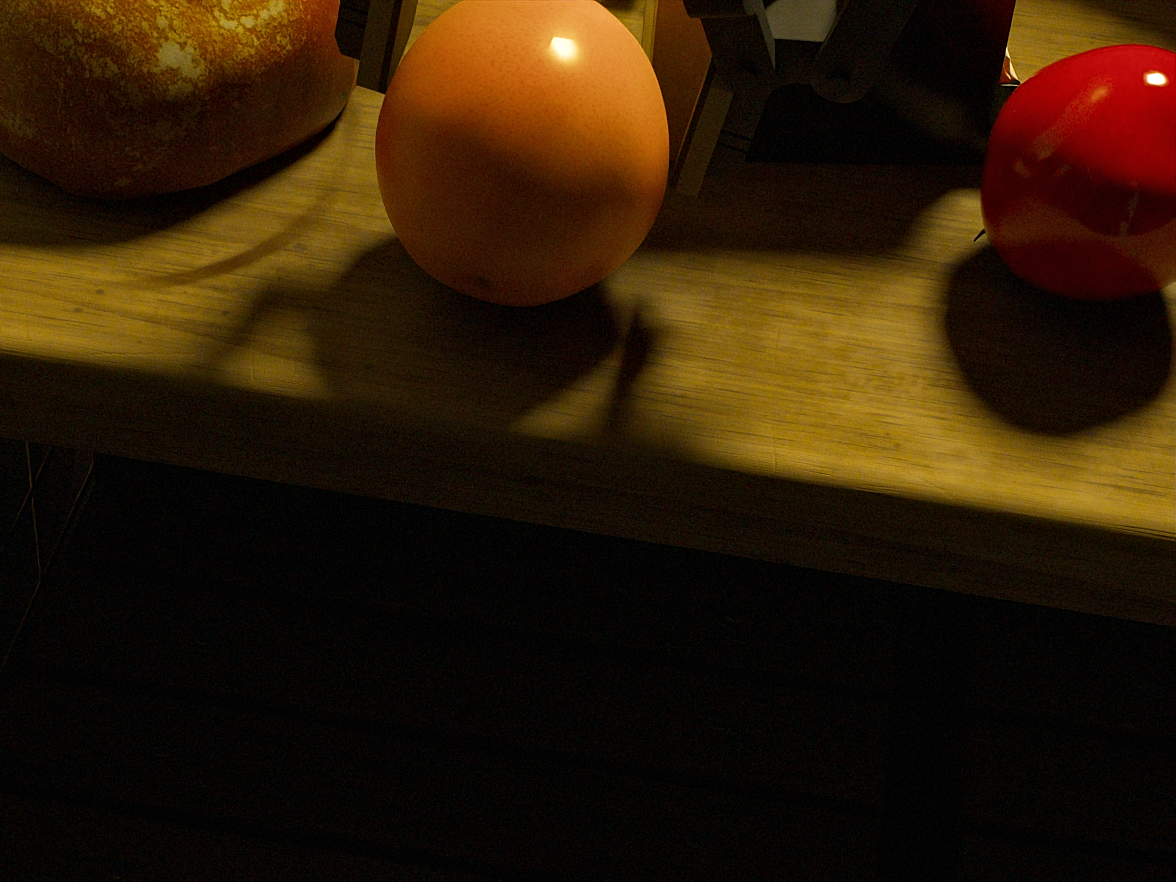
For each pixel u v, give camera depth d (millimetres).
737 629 947
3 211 607
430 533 973
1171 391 588
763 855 873
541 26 558
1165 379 590
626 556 971
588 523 579
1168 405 584
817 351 590
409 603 946
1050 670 943
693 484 566
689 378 580
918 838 1120
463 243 558
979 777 904
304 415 572
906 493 561
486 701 914
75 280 591
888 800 1107
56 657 916
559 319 592
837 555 573
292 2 603
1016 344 596
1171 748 928
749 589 962
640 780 893
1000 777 904
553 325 590
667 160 576
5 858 852
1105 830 890
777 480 563
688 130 562
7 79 593
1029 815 893
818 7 543
